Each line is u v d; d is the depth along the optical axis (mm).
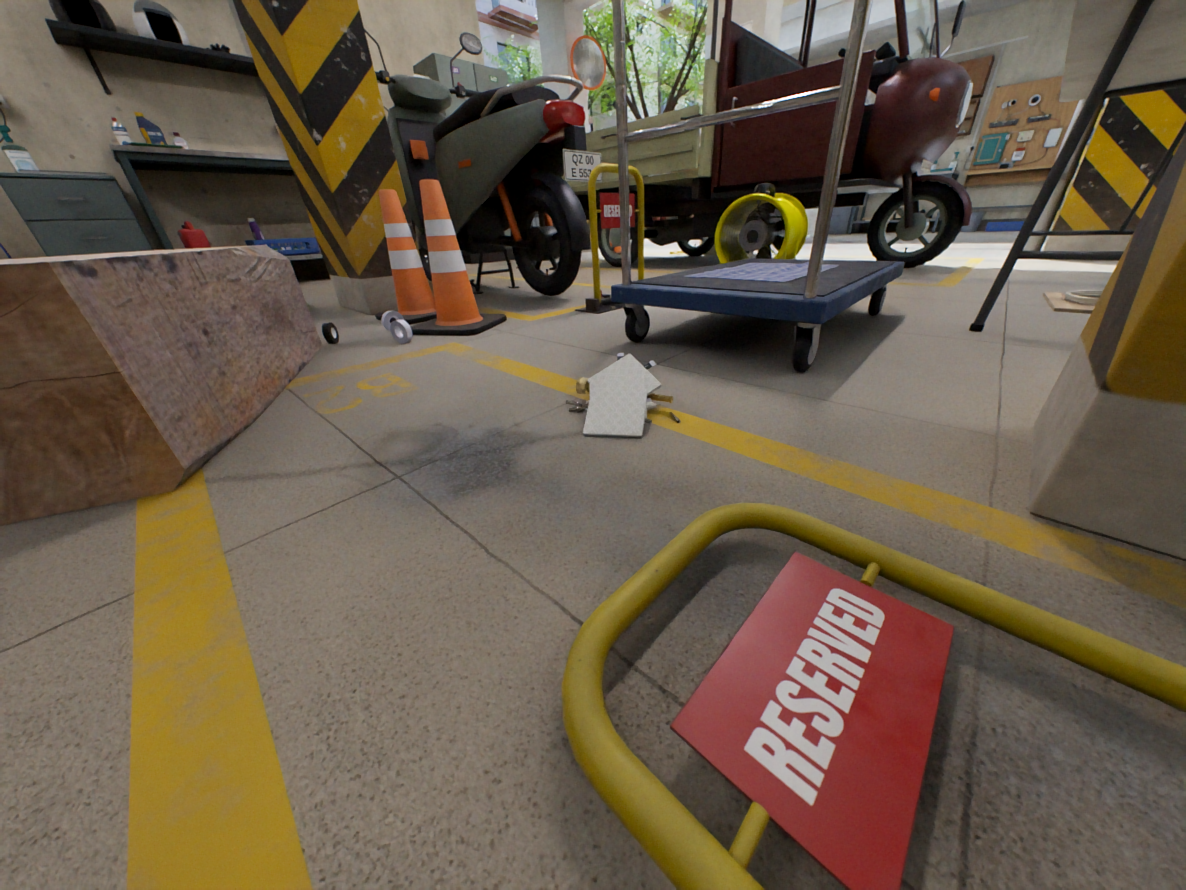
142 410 513
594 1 4157
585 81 4397
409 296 1582
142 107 2684
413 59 3663
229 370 725
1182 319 333
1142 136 2176
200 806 246
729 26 2176
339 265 1791
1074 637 279
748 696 262
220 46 2844
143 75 2650
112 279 511
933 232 6185
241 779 258
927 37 5887
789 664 279
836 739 238
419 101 2091
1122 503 396
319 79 1412
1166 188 431
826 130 2041
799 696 260
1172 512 376
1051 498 431
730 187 2569
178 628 361
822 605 320
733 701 259
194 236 2734
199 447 599
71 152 2542
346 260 1702
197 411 613
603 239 3276
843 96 634
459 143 1744
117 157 2523
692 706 257
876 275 1043
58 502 521
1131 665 262
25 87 2369
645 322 1154
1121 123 2205
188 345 628
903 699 256
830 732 241
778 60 2512
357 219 1610
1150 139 2163
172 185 2874
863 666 276
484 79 3747
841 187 2111
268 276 988
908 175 2243
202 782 257
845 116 643
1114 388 372
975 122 5875
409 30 3580
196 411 611
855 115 1944
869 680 267
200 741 279
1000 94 5543
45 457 497
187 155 2542
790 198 2085
